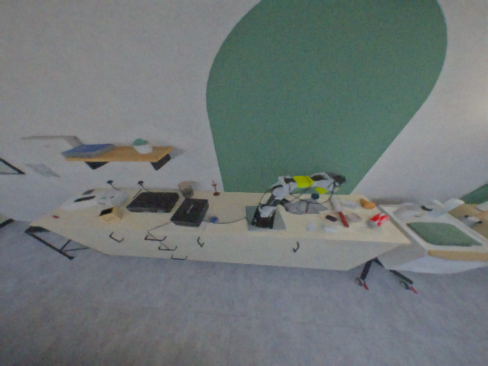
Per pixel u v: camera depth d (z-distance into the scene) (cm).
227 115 71.4
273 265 129.1
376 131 71.9
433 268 82.1
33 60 62.0
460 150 78.0
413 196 107.1
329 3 44.2
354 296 114.4
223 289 121.3
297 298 114.5
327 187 68.8
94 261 145.0
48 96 72.7
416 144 77.3
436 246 77.2
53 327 104.8
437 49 49.7
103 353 93.6
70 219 96.9
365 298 113.1
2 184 135.4
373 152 80.6
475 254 71.7
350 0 43.5
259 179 103.0
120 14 50.3
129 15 50.3
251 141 81.1
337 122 70.1
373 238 77.8
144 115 76.4
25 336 101.4
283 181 68.1
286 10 45.8
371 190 105.6
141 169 106.9
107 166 107.1
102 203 99.5
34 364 90.7
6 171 118.8
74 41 56.5
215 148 86.3
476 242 75.7
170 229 87.2
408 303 109.8
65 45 57.6
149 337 99.0
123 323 105.4
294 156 86.4
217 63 56.8
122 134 85.9
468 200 103.3
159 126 80.4
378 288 118.4
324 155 84.4
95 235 104.4
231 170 98.5
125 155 78.6
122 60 59.8
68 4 49.5
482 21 45.8
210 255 120.4
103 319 107.7
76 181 123.6
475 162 82.7
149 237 99.4
